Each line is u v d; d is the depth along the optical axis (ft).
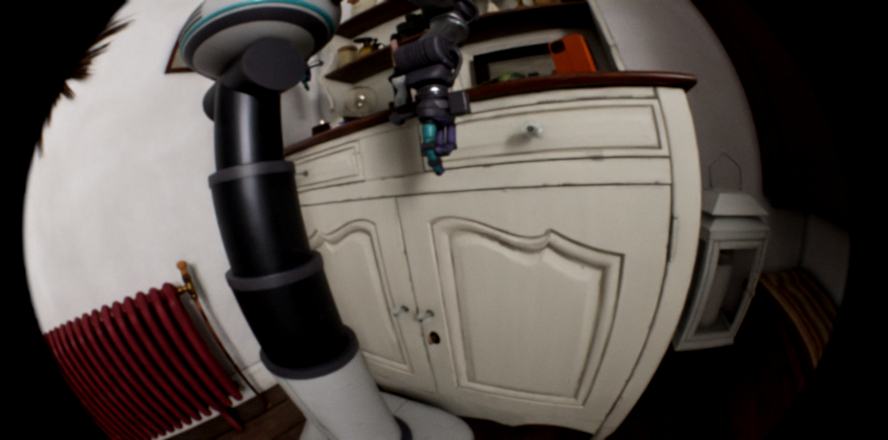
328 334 1.012
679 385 1.766
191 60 0.588
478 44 2.189
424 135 0.951
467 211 1.431
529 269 1.368
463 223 1.471
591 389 1.333
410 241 1.671
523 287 1.412
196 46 0.508
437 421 1.548
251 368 2.600
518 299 1.445
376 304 2.042
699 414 1.133
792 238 1.008
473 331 1.662
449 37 0.965
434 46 0.817
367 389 1.132
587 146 1.048
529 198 1.253
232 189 0.770
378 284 1.979
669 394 1.711
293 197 0.959
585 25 1.582
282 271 0.880
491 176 1.316
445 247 1.588
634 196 1.003
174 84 1.622
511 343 1.549
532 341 1.473
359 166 1.703
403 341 2.034
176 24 1.078
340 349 1.062
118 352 0.870
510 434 1.911
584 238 1.173
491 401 1.778
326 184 1.909
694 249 0.895
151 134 1.590
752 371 0.770
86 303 0.805
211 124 2.261
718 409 0.937
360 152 1.685
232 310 2.586
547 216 1.234
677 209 0.907
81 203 0.855
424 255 1.651
